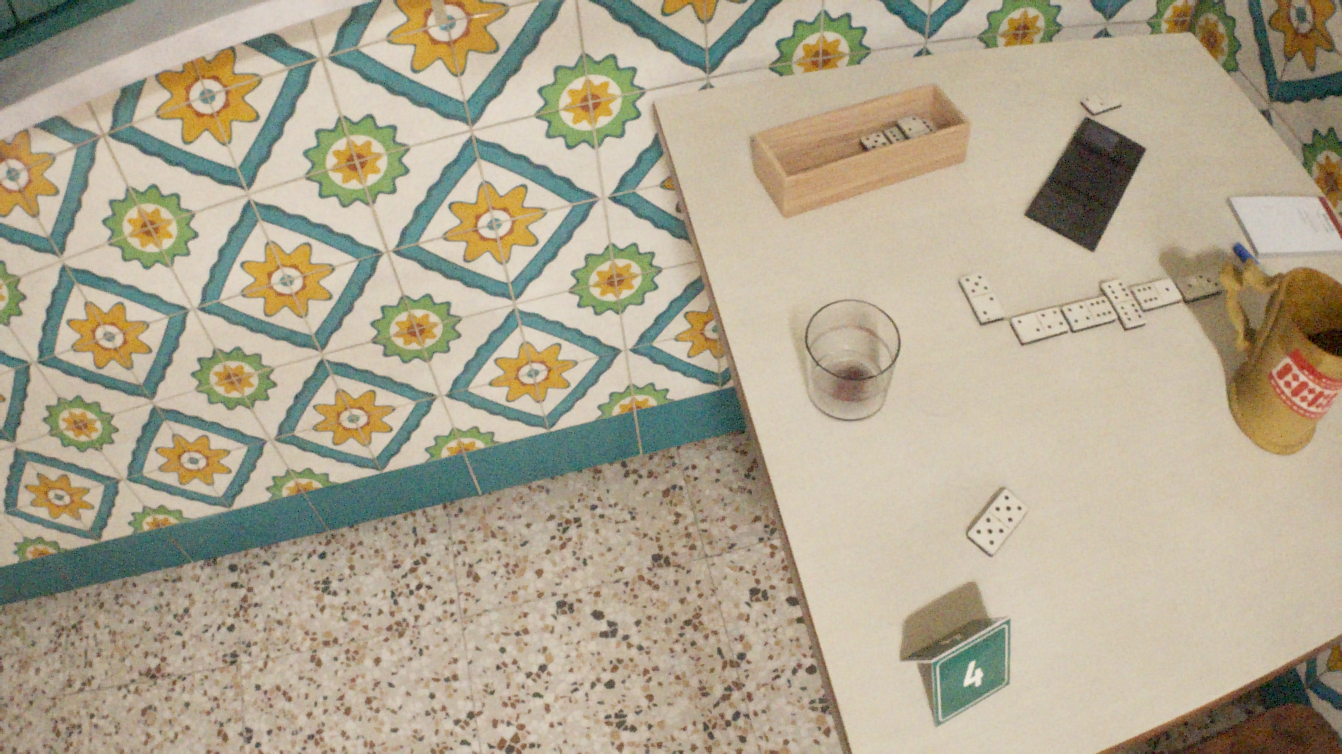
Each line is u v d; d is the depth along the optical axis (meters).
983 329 0.772
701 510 1.540
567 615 1.443
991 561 0.653
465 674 1.391
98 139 0.882
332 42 0.904
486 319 1.273
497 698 1.368
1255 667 0.587
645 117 1.095
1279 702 1.233
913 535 0.669
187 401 1.220
